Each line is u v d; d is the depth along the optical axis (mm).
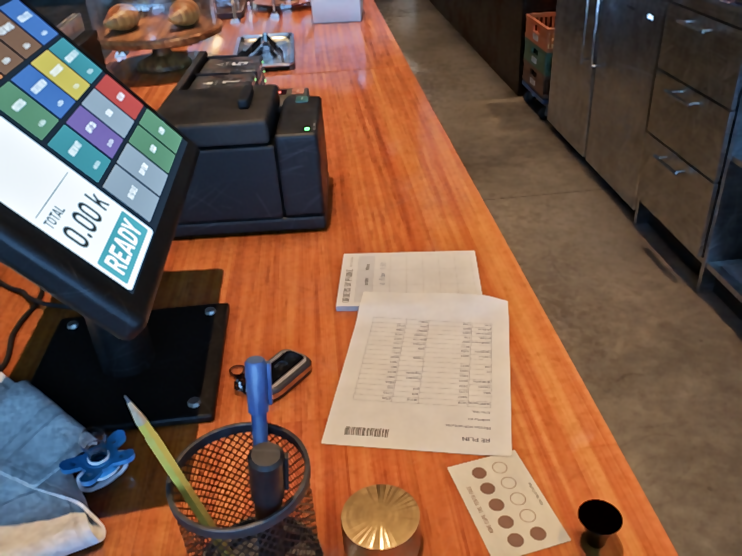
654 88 2478
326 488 504
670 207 2447
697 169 2247
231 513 489
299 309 703
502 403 570
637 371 2023
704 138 2187
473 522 473
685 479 1678
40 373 623
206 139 776
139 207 514
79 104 551
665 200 2479
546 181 3173
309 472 391
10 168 427
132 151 565
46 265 402
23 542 460
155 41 1401
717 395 1921
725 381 1968
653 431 1818
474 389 586
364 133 1128
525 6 3965
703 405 1890
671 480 1678
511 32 4237
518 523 469
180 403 579
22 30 555
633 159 2746
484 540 459
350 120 1186
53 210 433
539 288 2422
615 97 2855
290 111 845
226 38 1768
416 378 602
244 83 1091
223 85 1087
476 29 5118
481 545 457
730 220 2213
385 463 522
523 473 506
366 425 556
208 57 1242
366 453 531
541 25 3662
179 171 613
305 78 1419
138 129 600
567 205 2956
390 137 1106
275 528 372
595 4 2962
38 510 492
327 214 884
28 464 509
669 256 2560
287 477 363
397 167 1002
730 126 2062
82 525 465
